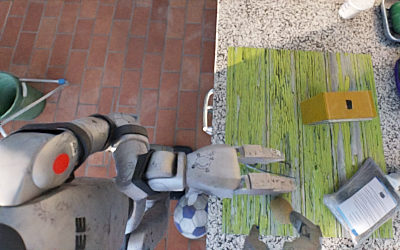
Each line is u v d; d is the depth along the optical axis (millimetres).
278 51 530
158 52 1492
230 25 547
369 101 398
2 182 245
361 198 424
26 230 236
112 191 408
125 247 583
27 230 236
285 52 530
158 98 1416
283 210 402
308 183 458
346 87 510
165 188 333
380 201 424
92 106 1395
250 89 506
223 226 436
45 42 1499
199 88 1436
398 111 499
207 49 1502
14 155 257
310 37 542
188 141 1351
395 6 530
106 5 1576
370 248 430
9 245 223
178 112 1394
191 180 332
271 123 487
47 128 309
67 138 297
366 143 479
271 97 502
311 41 539
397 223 441
